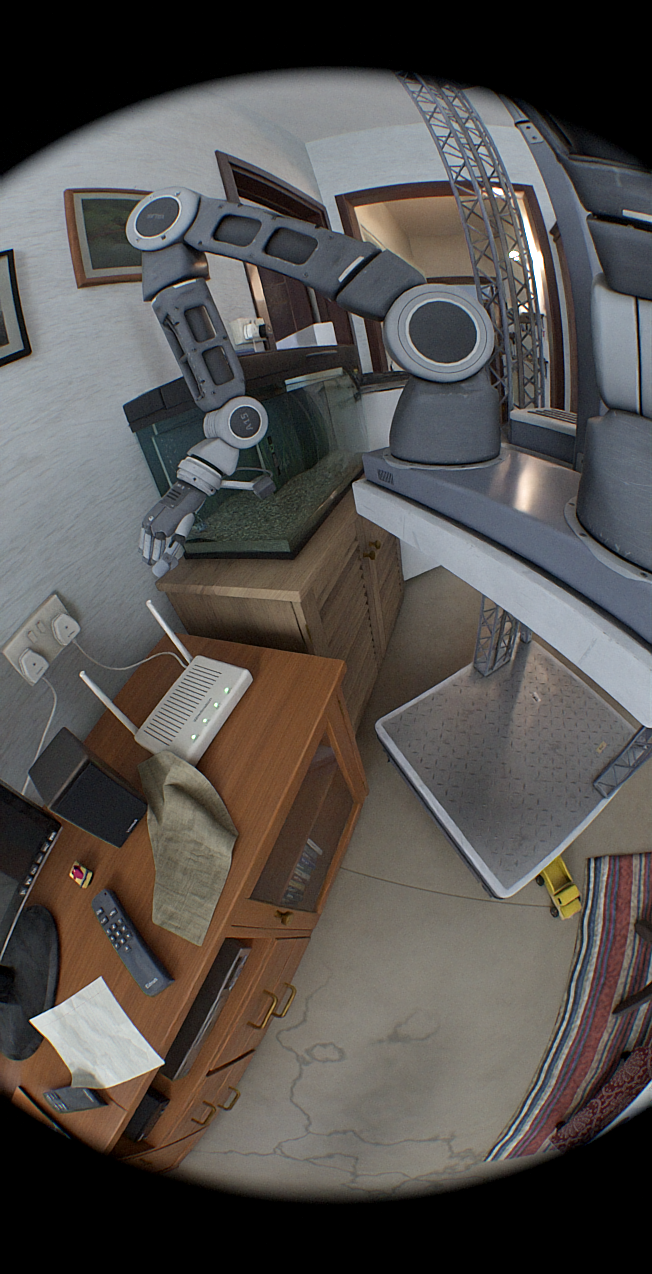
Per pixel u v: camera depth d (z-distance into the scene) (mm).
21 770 456
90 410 496
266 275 1285
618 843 671
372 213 1299
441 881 765
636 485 156
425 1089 299
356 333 1581
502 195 613
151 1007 211
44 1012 148
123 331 482
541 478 298
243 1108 262
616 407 154
